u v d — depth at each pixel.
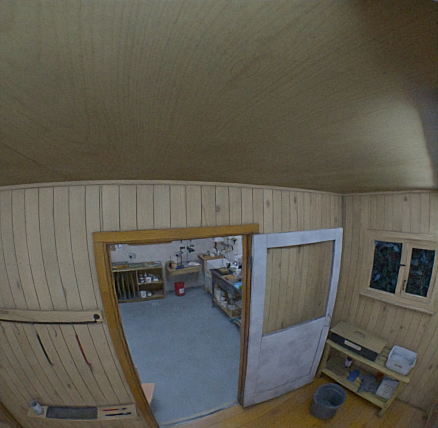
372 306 1.392
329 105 0.234
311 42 0.118
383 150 0.379
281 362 1.346
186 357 2.141
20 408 0.414
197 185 1.073
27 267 0.652
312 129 0.335
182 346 2.387
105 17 0.080
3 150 0.249
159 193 0.979
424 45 0.056
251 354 1.247
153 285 4.332
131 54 0.136
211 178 0.970
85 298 0.803
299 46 0.127
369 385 1.002
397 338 1.046
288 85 0.201
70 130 0.275
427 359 0.675
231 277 3.138
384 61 0.107
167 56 0.149
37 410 0.447
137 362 1.927
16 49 0.063
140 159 0.548
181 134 0.381
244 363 1.313
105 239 0.846
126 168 0.645
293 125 0.327
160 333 2.687
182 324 3.010
